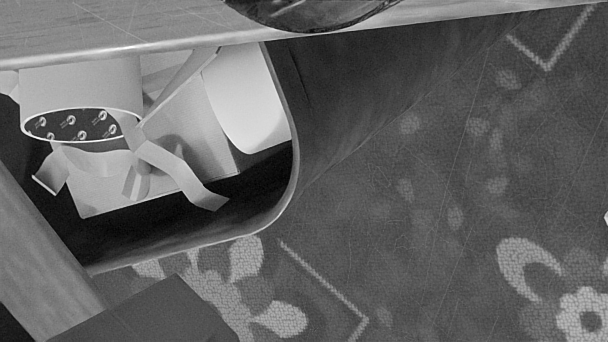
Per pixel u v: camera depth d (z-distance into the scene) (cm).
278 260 157.9
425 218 146.8
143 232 105.8
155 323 14.4
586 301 140.4
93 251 106.4
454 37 111.0
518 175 140.0
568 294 141.2
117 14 51.7
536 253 141.6
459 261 146.3
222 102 93.6
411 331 151.9
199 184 99.3
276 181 104.0
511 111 138.3
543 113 136.7
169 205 112.4
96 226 110.7
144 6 51.0
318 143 93.3
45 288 15.9
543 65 135.2
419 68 106.0
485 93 139.1
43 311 16.0
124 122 99.7
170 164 99.8
